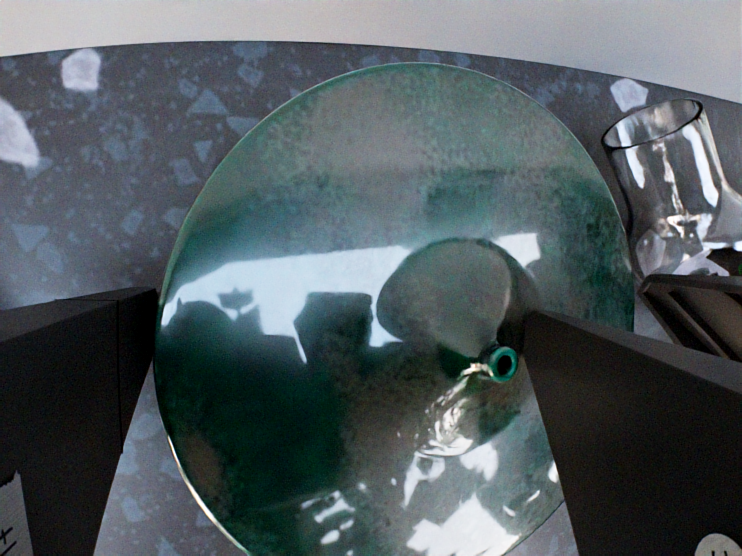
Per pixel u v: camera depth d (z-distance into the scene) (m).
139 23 0.119
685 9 0.135
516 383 0.106
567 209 0.111
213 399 0.080
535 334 0.099
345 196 0.088
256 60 0.149
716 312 0.163
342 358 0.090
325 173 0.086
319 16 0.136
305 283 0.086
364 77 0.088
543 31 0.160
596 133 0.216
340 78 0.086
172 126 0.140
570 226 0.112
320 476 0.089
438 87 0.095
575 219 0.113
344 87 0.086
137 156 0.136
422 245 0.095
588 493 0.072
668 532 0.051
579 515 0.073
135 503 0.141
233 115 0.148
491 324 0.095
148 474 0.143
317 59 0.158
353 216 0.089
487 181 0.101
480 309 0.096
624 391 0.066
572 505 0.076
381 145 0.090
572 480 0.077
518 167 0.104
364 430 0.092
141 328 0.086
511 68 0.192
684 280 0.169
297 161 0.084
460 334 0.092
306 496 0.088
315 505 0.089
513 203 0.104
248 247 0.081
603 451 0.069
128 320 0.080
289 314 0.085
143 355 0.088
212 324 0.079
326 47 0.159
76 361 0.061
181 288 0.077
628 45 0.175
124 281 0.137
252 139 0.080
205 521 0.151
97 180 0.132
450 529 0.103
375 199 0.090
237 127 0.148
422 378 0.093
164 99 0.138
